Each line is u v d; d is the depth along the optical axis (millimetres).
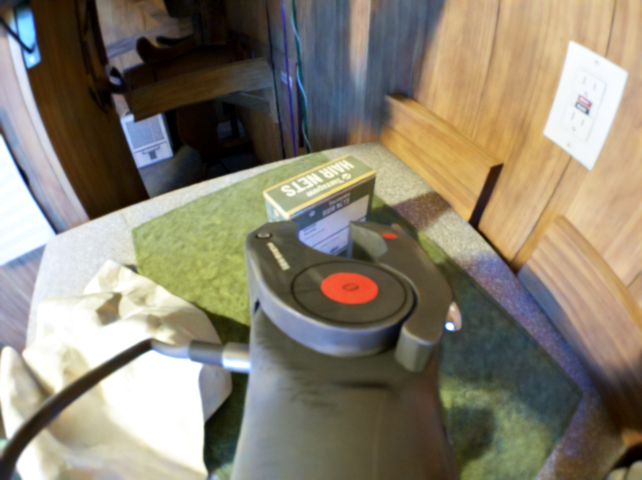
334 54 611
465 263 312
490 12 228
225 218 358
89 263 306
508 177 311
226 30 1931
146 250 320
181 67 1173
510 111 273
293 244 124
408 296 89
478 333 246
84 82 400
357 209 288
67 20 279
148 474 134
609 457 112
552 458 142
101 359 181
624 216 166
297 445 51
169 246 325
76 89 364
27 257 353
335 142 774
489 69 275
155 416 172
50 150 283
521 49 219
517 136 277
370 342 76
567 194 232
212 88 890
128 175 667
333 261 110
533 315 257
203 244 328
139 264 304
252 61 941
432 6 303
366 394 63
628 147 143
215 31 1155
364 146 488
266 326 90
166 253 317
